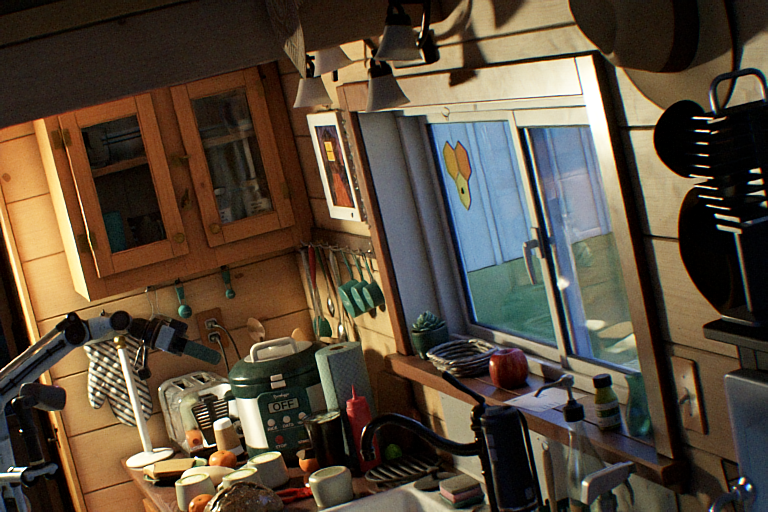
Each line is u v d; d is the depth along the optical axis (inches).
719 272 74.95
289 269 175.22
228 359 174.59
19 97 105.71
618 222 91.68
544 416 110.18
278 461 145.58
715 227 55.36
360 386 145.25
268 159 160.54
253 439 153.20
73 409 171.15
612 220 92.42
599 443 100.47
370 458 117.73
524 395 117.33
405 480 137.67
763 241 52.59
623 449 97.57
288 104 160.60
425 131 137.85
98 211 157.08
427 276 141.48
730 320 53.45
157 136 157.72
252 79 159.37
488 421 91.36
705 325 54.11
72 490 176.55
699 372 87.85
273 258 174.71
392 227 140.29
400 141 139.73
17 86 105.61
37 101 106.02
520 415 108.62
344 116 140.26
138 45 107.22
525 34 98.89
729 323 53.46
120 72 107.12
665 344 91.35
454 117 129.61
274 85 160.94
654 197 87.75
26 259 168.46
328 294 160.51
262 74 160.38
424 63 116.26
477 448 116.81
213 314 173.46
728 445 86.46
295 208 162.50
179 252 159.35
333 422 142.85
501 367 120.08
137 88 107.50
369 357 156.87
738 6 72.81
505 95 103.18
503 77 102.64
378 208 140.14
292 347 151.96
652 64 77.80
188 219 160.06
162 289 172.17
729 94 76.20
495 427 91.18
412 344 141.76
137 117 157.21
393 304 141.42
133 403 167.56
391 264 140.90
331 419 142.70
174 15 107.59
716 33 75.06
